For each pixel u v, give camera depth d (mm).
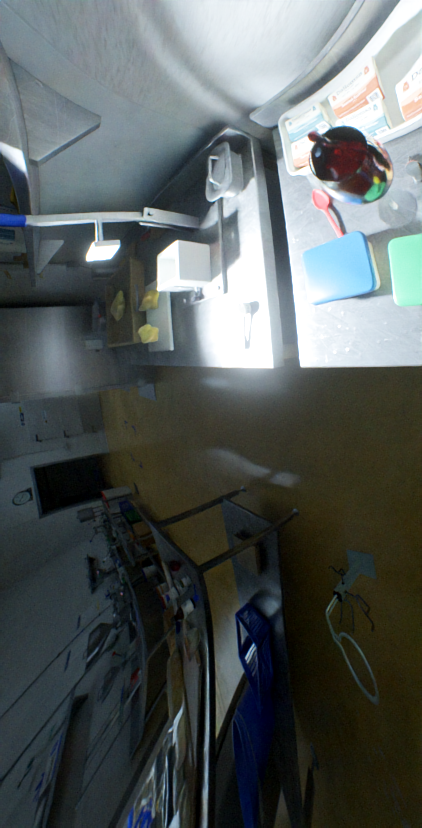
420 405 1151
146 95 483
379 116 362
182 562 1247
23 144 373
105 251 609
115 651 3111
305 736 1787
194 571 1137
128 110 514
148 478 4082
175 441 3070
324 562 1556
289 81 486
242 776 1653
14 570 4650
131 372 3123
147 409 3669
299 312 593
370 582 1286
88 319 2793
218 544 2623
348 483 1446
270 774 1955
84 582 4423
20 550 4699
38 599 4272
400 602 1158
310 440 1647
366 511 1346
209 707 1114
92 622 3793
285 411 1789
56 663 3499
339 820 1613
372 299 470
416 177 362
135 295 1137
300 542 1724
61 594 4269
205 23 378
